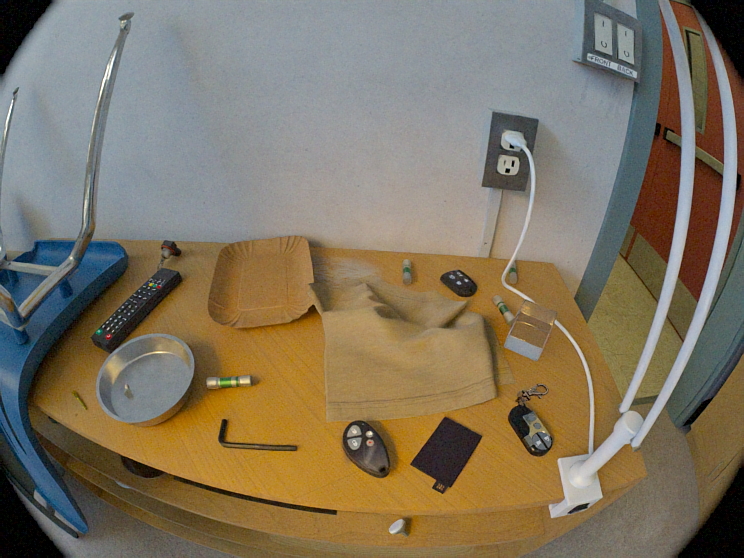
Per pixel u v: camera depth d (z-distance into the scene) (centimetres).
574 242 59.7
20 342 31.7
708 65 88.5
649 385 125.4
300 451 31.3
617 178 50.9
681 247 14.1
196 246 62.0
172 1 38.6
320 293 49.3
